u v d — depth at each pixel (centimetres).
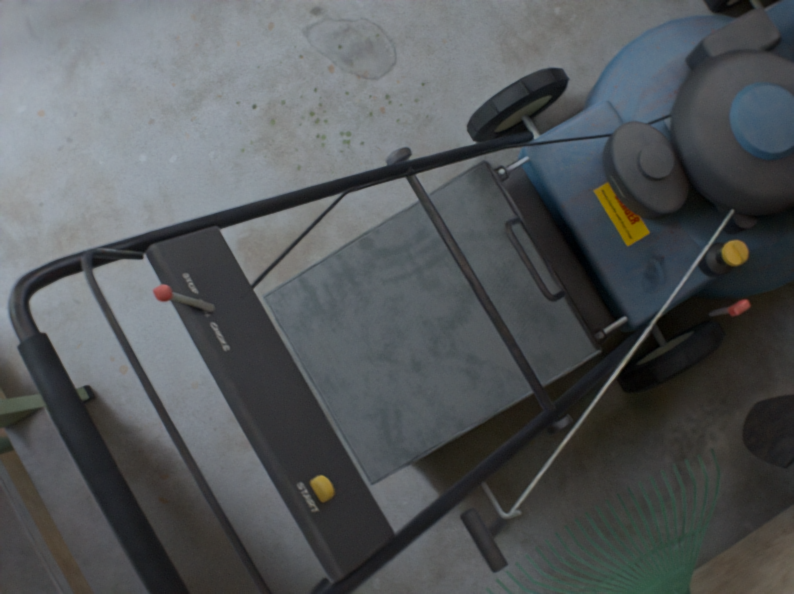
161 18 186.3
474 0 186.3
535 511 176.8
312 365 150.2
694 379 179.0
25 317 79.6
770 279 164.8
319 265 150.3
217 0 186.6
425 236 148.1
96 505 148.8
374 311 149.0
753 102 146.1
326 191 116.8
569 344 144.8
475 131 169.1
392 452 148.2
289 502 90.6
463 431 146.8
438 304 147.6
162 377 179.4
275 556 176.1
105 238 182.1
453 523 176.6
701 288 162.3
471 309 146.9
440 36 185.6
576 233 162.9
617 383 179.0
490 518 176.7
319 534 90.0
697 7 186.1
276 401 94.2
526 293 145.8
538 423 124.4
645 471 177.4
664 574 145.6
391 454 148.2
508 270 146.3
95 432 78.9
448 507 105.4
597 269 162.4
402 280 148.5
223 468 177.8
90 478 77.7
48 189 183.1
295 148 183.6
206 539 176.5
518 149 183.4
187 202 182.6
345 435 149.4
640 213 158.9
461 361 147.0
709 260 156.7
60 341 180.2
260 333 97.0
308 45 185.6
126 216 182.5
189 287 93.2
